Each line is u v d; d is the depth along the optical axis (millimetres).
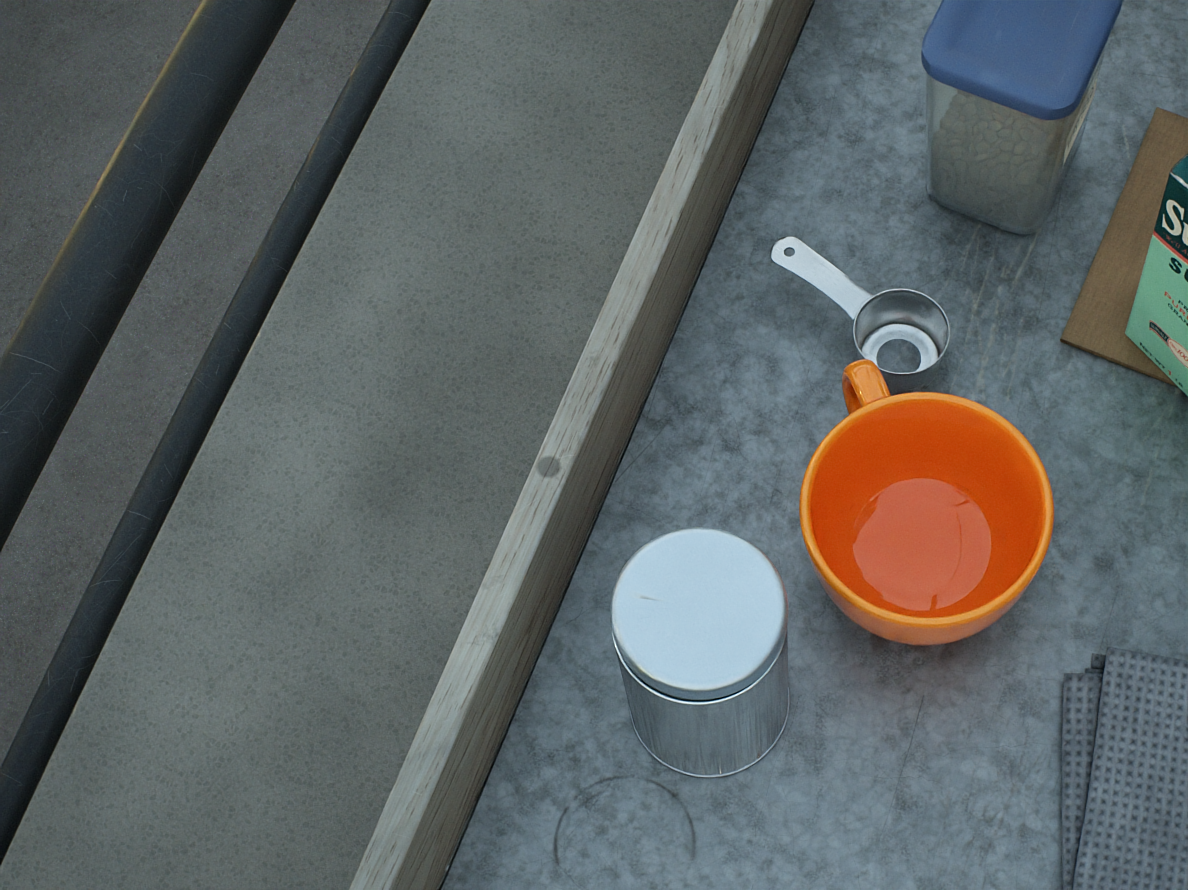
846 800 1078
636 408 1175
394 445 1299
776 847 1070
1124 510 1135
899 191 1233
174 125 980
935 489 1134
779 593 980
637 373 1151
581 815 1086
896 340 1191
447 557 1264
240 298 1144
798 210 1233
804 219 1230
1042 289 1197
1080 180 1227
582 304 1332
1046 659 1102
